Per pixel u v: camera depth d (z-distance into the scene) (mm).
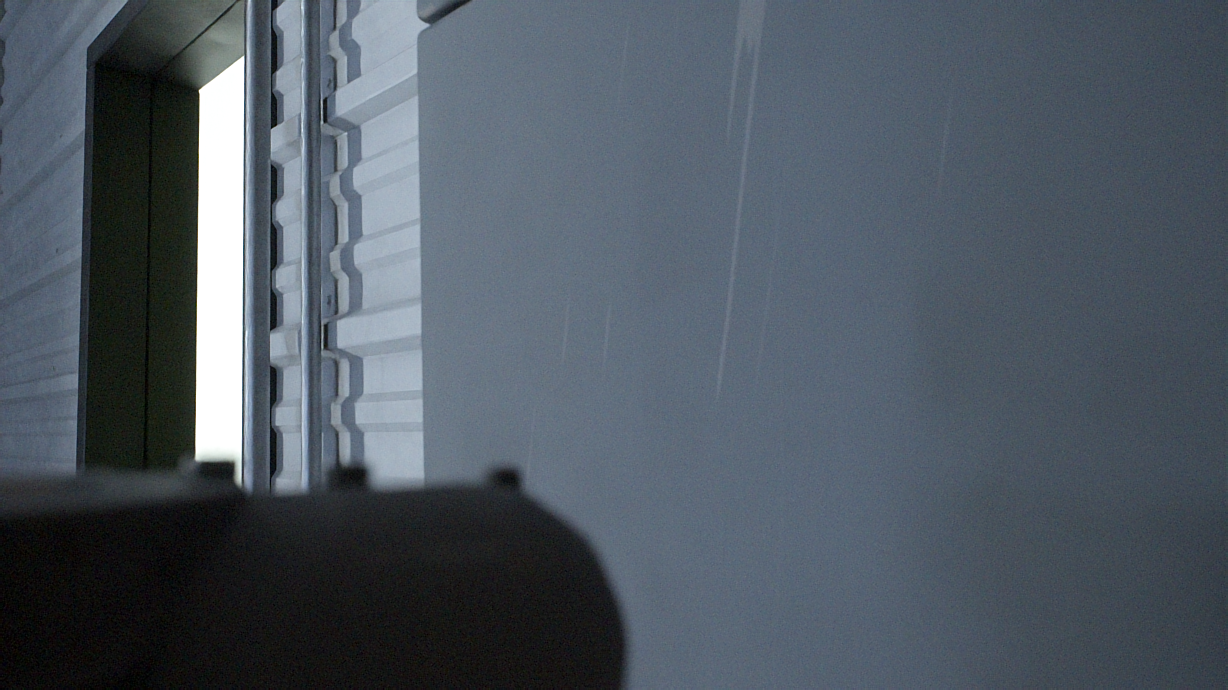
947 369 131
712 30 166
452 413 222
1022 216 124
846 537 141
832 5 148
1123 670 112
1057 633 118
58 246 1766
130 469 1537
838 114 146
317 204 881
